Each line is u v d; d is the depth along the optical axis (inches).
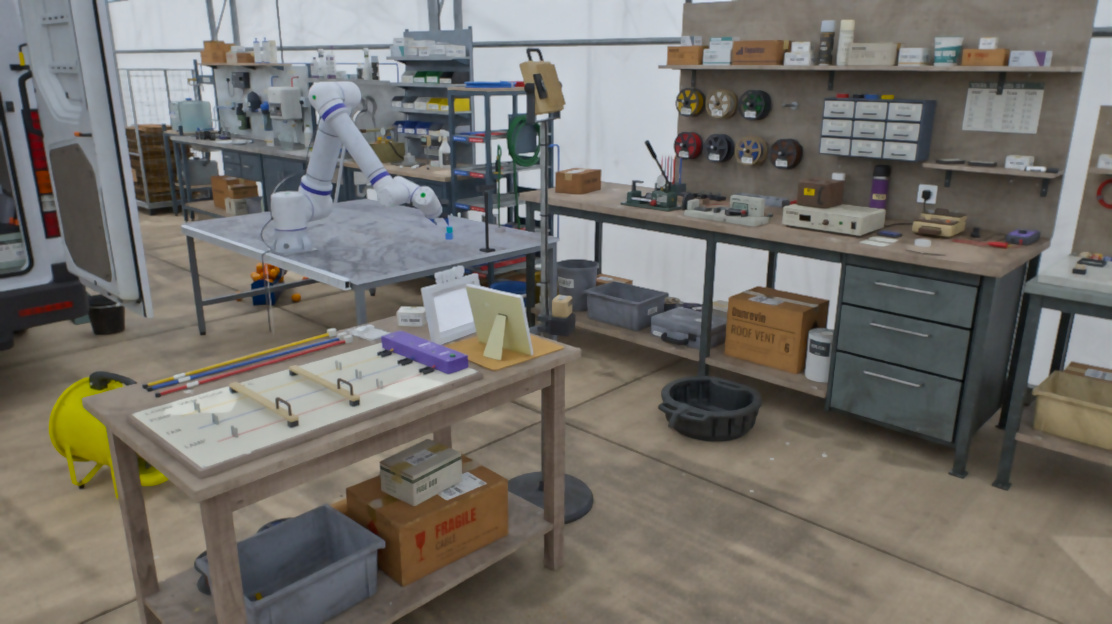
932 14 142.66
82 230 140.80
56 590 101.63
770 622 96.24
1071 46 129.61
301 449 72.18
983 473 131.55
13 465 133.08
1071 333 151.84
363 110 257.14
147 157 345.43
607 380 169.68
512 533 101.62
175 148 324.70
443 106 230.29
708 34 173.96
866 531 115.08
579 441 142.22
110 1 400.75
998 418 152.06
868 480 129.21
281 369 91.00
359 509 95.14
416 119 250.49
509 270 212.22
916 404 133.41
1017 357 143.48
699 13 174.36
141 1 405.96
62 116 135.92
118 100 125.87
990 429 147.45
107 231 131.57
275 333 198.45
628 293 188.55
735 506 121.48
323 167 159.75
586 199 176.60
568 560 108.13
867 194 157.67
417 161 244.00
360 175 251.47
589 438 143.37
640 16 202.77
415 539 90.68
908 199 152.48
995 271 118.87
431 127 237.96
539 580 103.92
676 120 202.34
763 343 155.39
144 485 121.10
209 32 363.03
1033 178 137.38
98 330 196.27
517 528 102.72
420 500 93.26
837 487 127.04
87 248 141.06
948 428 130.61
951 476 130.55
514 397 93.70
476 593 101.33
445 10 251.92
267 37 329.35
